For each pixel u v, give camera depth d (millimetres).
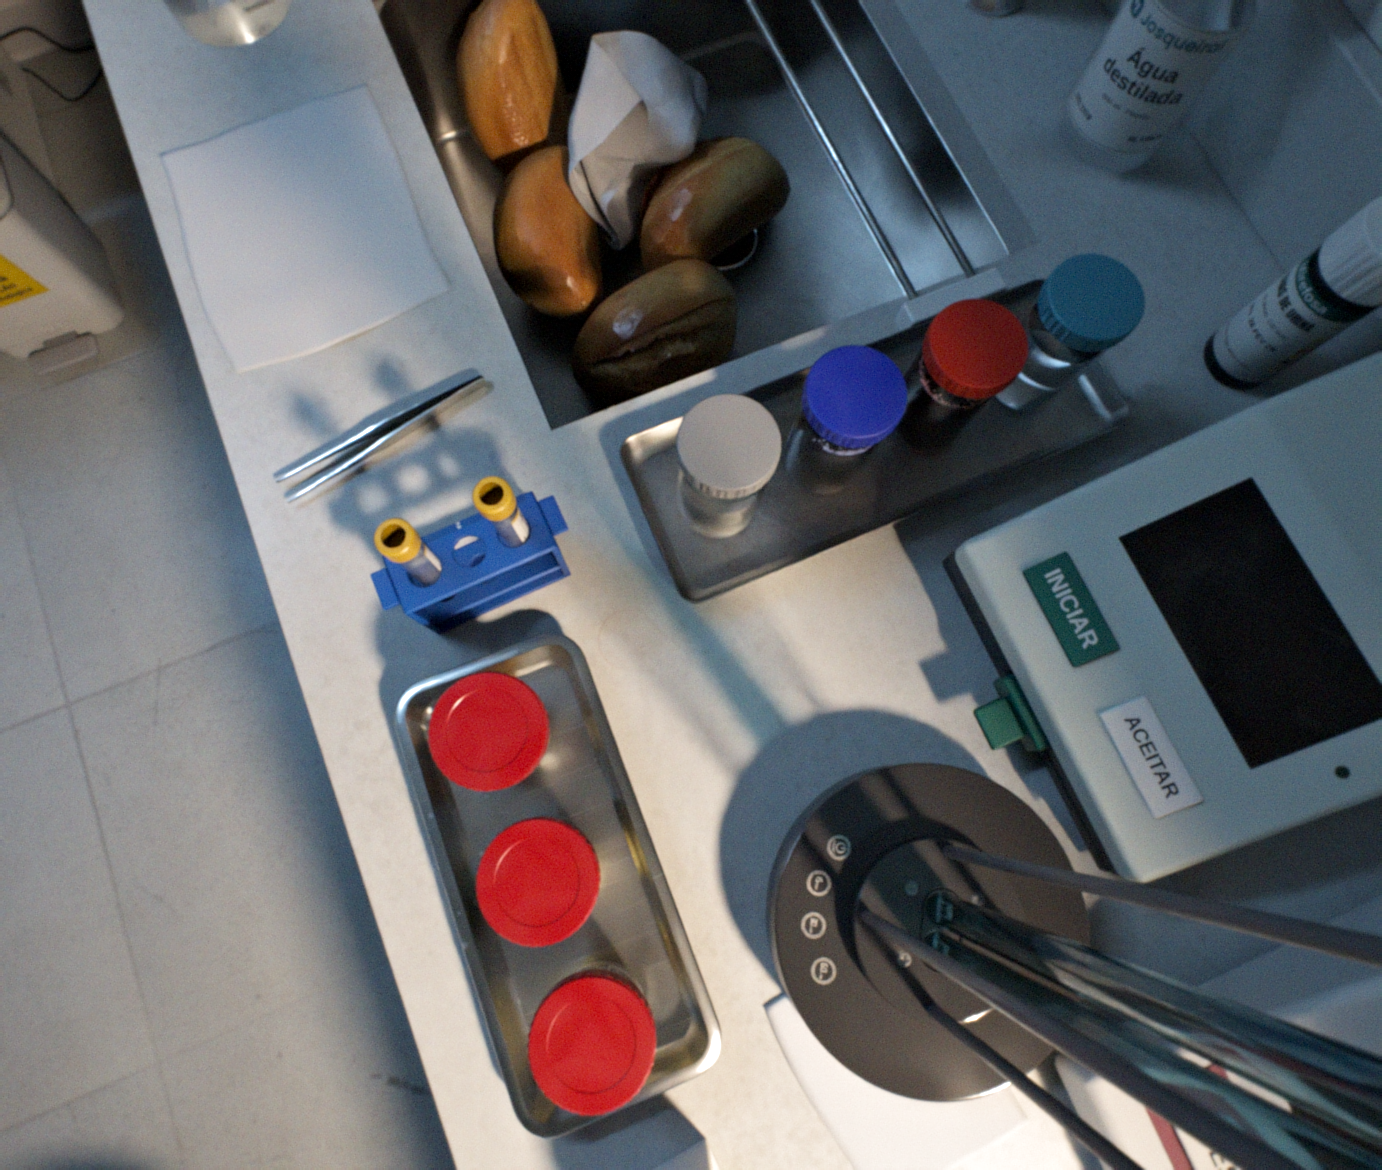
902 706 450
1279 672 371
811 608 462
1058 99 549
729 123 742
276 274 507
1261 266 520
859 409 388
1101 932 423
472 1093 400
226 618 1364
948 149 575
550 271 606
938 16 564
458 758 377
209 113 535
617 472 480
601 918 420
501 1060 386
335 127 533
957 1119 399
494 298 506
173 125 532
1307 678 368
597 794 435
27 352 1452
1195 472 390
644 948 417
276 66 545
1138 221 527
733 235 655
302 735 1320
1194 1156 353
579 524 472
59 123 1591
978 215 571
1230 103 509
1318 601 370
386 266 509
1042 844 400
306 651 452
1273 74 477
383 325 500
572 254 609
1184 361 503
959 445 485
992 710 418
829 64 681
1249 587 378
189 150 526
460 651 453
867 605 463
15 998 1220
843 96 679
